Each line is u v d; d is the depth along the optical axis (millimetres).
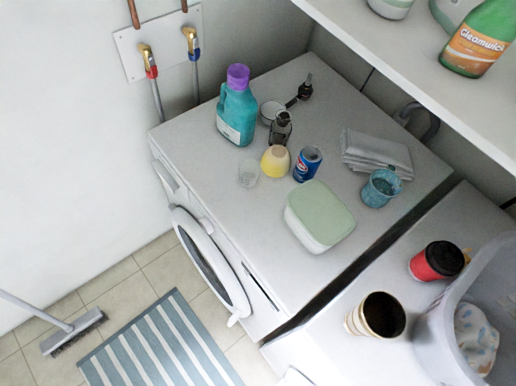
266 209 893
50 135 893
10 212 1003
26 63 720
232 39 1072
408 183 989
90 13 729
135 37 835
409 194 969
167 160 956
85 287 1662
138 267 1739
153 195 1470
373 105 1141
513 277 732
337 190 949
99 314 1506
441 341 554
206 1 902
